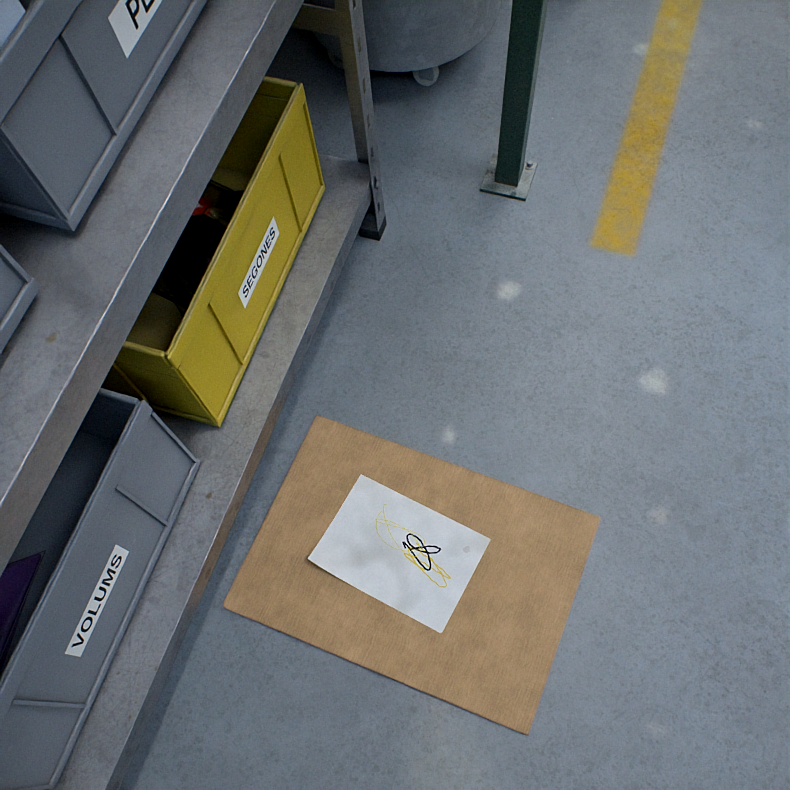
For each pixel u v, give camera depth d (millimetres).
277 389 843
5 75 405
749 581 859
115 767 706
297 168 836
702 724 806
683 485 905
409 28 998
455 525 896
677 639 840
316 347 999
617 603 857
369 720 824
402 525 899
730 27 1174
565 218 1056
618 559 876
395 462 929
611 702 819
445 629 852
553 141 1108
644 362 968
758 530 880
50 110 448
